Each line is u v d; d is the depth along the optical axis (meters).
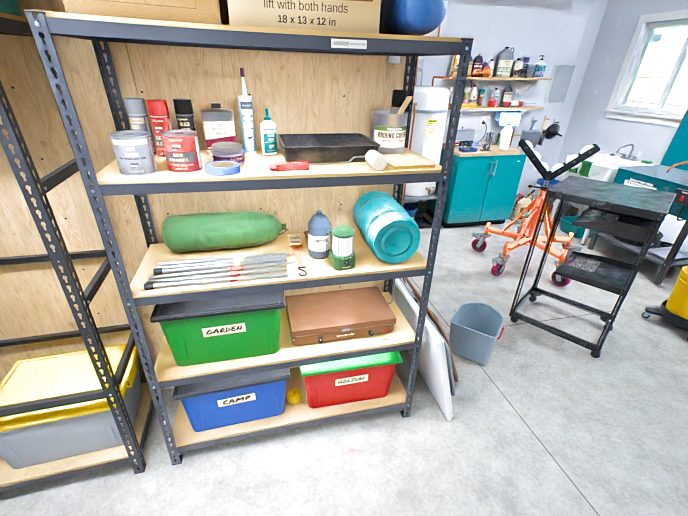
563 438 1.947
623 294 2.222
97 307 1.800
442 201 1.432
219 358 1.600
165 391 2.139
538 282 3.043
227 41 1.028
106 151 1.498
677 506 1.678
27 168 1.054
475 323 2.628
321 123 1.644
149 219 1.639
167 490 1.658
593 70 4.404
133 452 1.681
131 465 1.755
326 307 1.830
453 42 1.172
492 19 3.970
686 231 3.124
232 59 1.452
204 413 1.713
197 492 1.652
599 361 2.469
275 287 1.437
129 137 1.116
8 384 1.640
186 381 1.549
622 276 2.476
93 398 1.473
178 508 1.594
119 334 1.896
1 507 1.597
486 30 4.007
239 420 1.805
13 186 1.482
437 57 4.012
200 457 1.793
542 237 3.536
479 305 2.575
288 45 1.066
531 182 5.081
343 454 1.823
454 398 2.150
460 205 4.266
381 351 1.746
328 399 1.891
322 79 1.561
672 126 3.651
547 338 2.659
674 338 2.712
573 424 2.025
